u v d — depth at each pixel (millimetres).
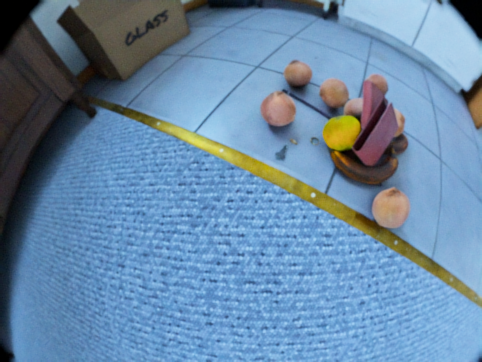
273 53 493
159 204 344
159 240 321
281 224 313
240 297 280
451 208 279
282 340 249
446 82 450
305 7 717
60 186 398
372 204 309
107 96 512
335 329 244
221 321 268
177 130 398
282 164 350
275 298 274
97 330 262
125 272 305
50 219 365
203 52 526
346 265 279
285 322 259
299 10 685
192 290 288
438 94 415
